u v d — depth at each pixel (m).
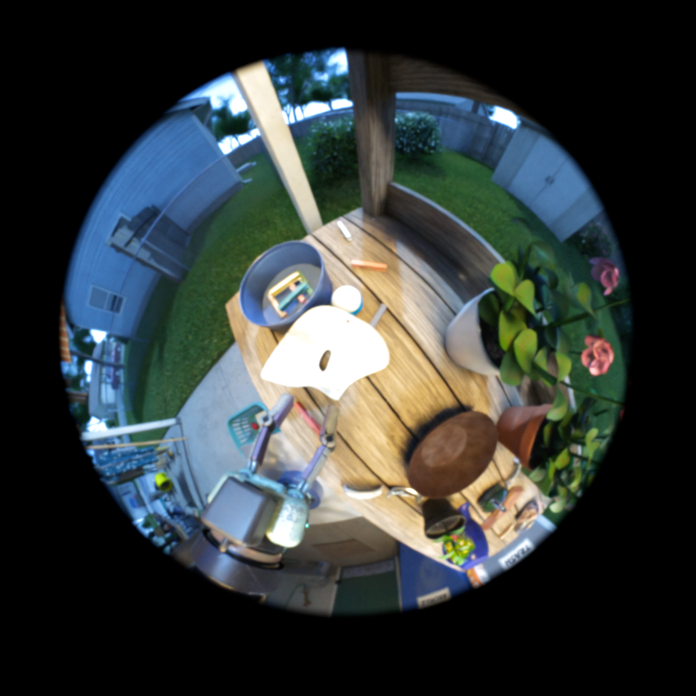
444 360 0.224
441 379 0.219
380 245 0.288
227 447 1.040
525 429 0.098
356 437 0.217
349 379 0.238
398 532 0.138
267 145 0.227
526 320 0.094
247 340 0.284
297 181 0.416
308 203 0.552
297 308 0.272
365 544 0.588
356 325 0.216
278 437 0.380
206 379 1.246
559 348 0.050
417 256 0.272
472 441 0.170
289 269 0.297
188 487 0.898
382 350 0.217
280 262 0.275
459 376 0.213
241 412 0.846
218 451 1.037
